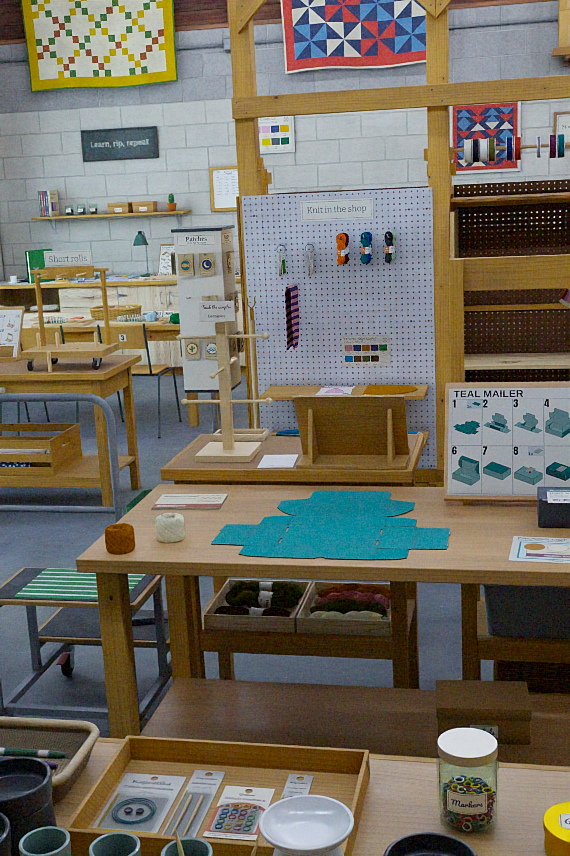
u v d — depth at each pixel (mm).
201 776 1552
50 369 5798
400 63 9411
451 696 2848
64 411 8656
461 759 1370
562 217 4967
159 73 9857
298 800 1273
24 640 4299
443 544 2586
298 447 3426
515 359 4911
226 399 3320
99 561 2608
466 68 9412
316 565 2499
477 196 4989
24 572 3599
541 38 9237
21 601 3357
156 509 2985
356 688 3134
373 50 9433
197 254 5161
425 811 1451
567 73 9259
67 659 3939
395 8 9320
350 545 2611
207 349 5238
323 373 4933
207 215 10164
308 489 3105
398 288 4777
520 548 2540
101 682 3902
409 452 3247
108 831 1373
